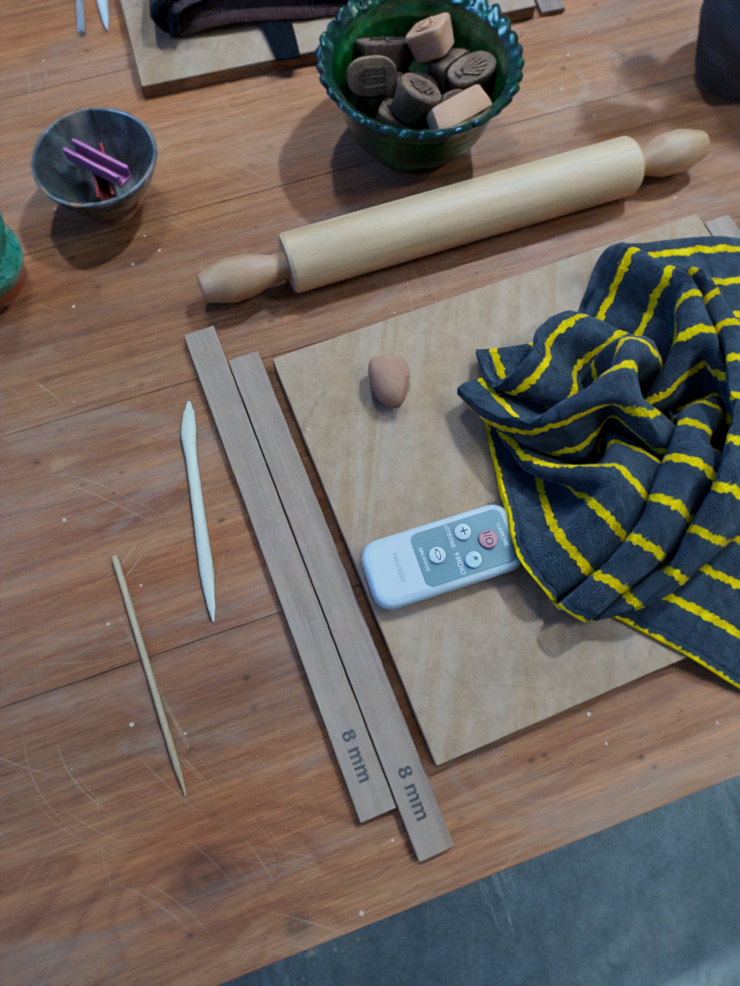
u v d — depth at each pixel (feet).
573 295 1.956
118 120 1.997
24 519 1.777
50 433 1.853
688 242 2.000
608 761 1.609
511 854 1.545
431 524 1.682
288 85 2.250
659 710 1.647
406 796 1.556
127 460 1.831
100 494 1.800
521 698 1.607
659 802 1.583
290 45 2.228
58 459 1.830
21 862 1.528
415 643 1.644
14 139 2.166
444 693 1.609
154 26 2.262
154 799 1.572
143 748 1.606
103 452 1.838
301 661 1.673
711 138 2.201
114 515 1.783
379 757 1.582
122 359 1.926
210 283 1.864
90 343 1.941
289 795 1.578
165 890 1.515
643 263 1.795
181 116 2.203
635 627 1.652
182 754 1.603
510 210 1.946
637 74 2.283
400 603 1.622
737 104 2.247
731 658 1.640
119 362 1.923
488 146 2.180
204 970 1.468
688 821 3.856
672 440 1.632
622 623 1.665
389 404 1.787
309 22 2.276
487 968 3.621
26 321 1.960
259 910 1.505
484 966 3.624
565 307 1.943
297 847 1.544
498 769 1.601
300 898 1.513
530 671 1.627
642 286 1.813
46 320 1.962
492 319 1.928
